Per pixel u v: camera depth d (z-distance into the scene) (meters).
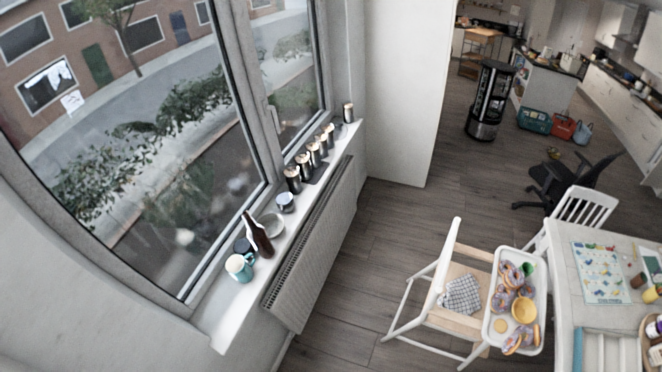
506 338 0.683
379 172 2.382
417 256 1.797
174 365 0.514
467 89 4.018
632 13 2.329
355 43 1.403
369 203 2.212
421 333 1.375
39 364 0.161
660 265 0.699
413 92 1.701
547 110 3.047
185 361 0.559
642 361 0.423
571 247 0.919
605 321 0.626
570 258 0.880
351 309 1.533
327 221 1.361
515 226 1.902
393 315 1.483
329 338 1.391
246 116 0.900
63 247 0.276
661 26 1.579
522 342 0.659
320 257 1.390
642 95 2.287
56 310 0.225
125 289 0.441
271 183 1.161
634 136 2.428
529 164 2.487
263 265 0.902
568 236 0.967
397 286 1.634
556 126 2.816
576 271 0.827
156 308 0.528
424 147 1.997
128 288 0.482
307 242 1.151
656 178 1.734
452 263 1.142
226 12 0.622
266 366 1.119
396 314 1.379
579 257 0.870
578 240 0.940
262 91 0.886
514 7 4.147
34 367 0.148
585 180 1.347
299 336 1.402
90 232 0.399
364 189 2.341
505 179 2.333
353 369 1.240
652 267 0.707
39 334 0.180
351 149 1.814
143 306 0.429
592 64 3.604
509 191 2.207
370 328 1.429
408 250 1.842
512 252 0.970
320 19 1.152
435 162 2.577
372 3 1.348
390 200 2.224
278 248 0.958
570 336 0.635
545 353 1.115
